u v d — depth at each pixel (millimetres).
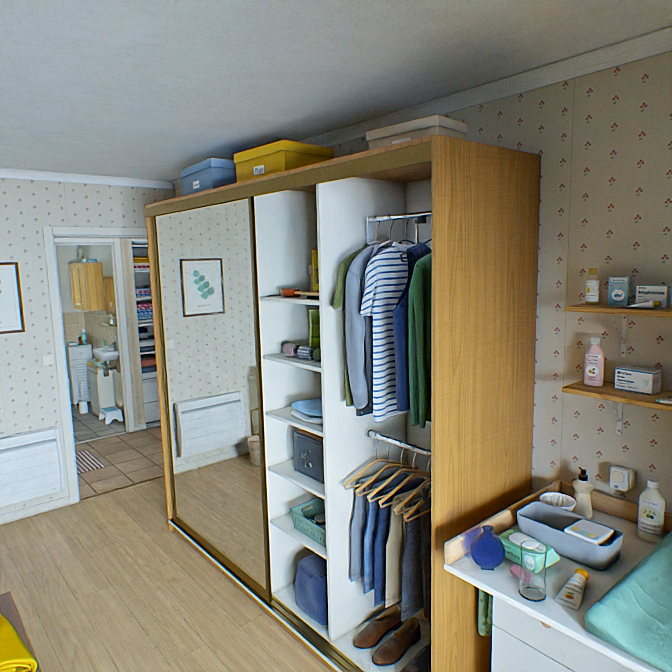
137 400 5903
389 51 1741
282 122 2604
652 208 1734
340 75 1957
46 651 2570
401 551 2316
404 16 1490
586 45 1731
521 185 1923
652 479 1739
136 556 3385
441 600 1840
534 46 1728
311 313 2622
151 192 4333
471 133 2221
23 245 3786
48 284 3902
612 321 1869
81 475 4711
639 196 1760
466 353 1803
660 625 1304
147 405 6119
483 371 1876
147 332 6368
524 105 2031
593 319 1919
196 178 3117
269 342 2679
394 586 2308
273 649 2546
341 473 2406
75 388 6936
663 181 1702
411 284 1857
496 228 1848
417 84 2080
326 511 2382
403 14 1478
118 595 2991
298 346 2589
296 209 2710
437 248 1656
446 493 1802
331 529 2398
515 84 2030
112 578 3154
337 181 2238
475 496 1915
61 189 3909
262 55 1748
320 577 2539
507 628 1766
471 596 1958
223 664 2459
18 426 3870
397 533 2289
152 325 6616
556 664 1640
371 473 2532
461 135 1967
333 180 2084
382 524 2327
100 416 6379
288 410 2711
